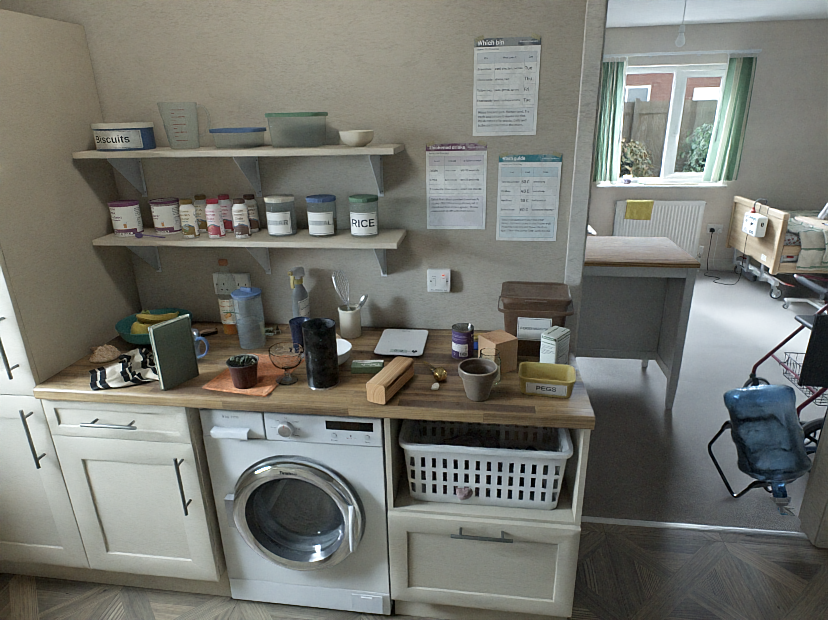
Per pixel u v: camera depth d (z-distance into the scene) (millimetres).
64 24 1800
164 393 1658
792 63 5110
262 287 2140
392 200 1950
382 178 1924
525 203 1888
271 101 1888
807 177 5427
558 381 1551
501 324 2057
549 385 1566
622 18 4684
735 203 5519
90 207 1940
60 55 1787
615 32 5221
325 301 2124
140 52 1891
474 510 1705
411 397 1601
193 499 1800
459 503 1735
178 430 1718
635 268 2941
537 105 1774
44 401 1743
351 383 1692
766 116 5291
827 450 2124
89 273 1944
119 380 1707
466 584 1775
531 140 1816
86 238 1925
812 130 5279
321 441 1695
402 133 1865
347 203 1976
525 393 1600
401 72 1798
